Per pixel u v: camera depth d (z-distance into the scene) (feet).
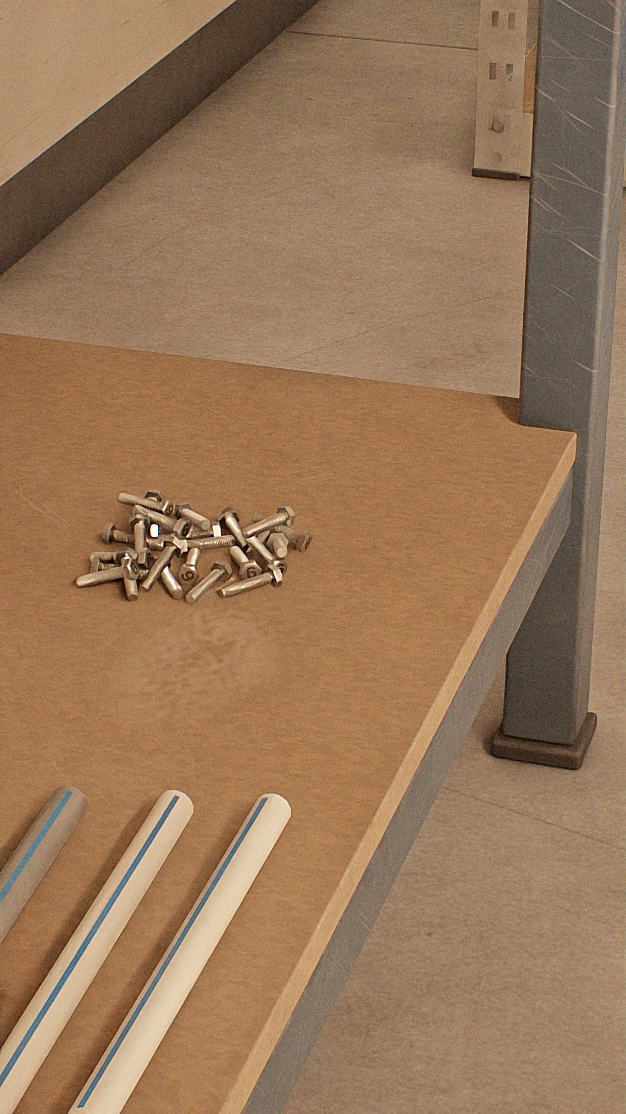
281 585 4.343
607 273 4.793
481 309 7.436
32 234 7.819
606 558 6.047
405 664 4.109
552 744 5.222
